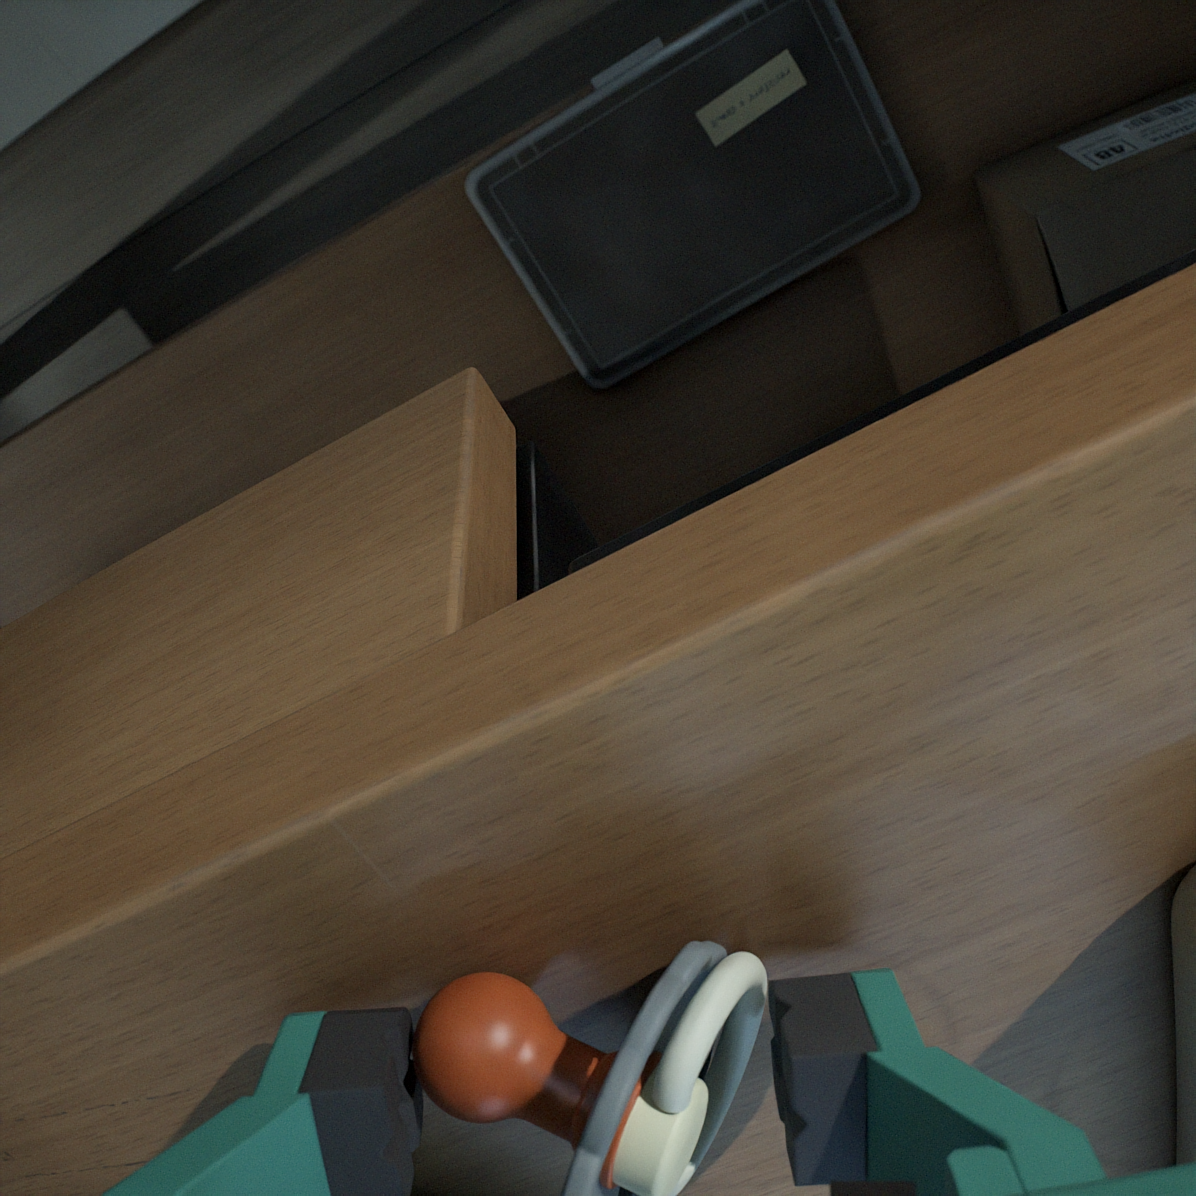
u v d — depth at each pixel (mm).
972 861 140
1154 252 605
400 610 168
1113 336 123
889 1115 122
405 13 767
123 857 145
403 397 742
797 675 124
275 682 171
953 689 126
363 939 141
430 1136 164
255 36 768
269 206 829
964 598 120
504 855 135
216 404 737
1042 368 126
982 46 647
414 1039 139
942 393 132
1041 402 121
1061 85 660
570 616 135
